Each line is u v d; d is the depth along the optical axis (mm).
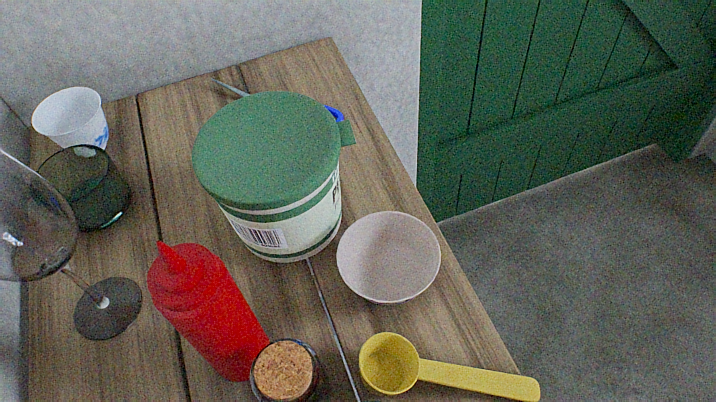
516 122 1239
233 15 700
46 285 557
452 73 1053
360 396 467
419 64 893
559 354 1293
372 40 815
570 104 1259
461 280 523
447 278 526
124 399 480
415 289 505
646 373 1251
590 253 1446
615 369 1262
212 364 445
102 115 631
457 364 476
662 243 1447
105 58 682
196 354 500
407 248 532
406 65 882
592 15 1069
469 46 1012
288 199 443
